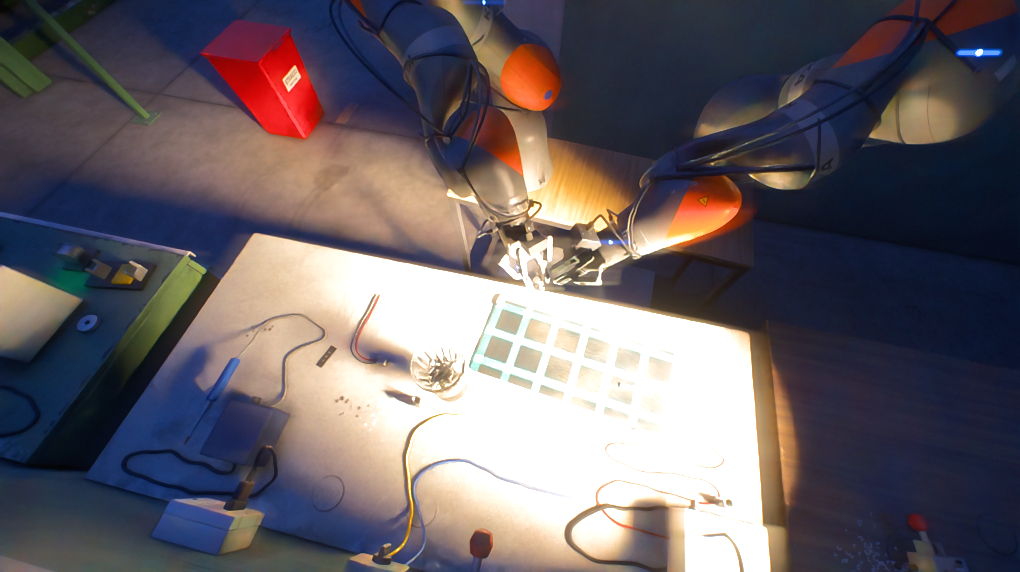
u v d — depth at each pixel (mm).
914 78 520
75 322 929
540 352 964
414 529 780
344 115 2722
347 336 977
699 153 645
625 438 872
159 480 814
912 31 498
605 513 797
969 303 2083
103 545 516
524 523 789
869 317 2031
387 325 994
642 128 1955
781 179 599
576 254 775
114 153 2501
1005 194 1841
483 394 914
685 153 633
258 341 967
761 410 1077
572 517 796
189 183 2390
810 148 555
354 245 2189
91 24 3211
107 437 926
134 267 982
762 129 583
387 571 505
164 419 873
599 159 1361
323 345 965
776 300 2069
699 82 1691
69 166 2439
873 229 2207
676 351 975
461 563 755
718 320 2006
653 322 1012
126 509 689
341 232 2232
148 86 2836
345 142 2591
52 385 856
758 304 2056
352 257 1092
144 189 2360
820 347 987
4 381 858
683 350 976
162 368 929
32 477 741
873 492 829
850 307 2057
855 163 1869
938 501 823
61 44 3067
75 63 2952
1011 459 866
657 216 648
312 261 1083
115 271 985
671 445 867
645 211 662
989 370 966
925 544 744
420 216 2299
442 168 671
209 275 1114
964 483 841
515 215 720
